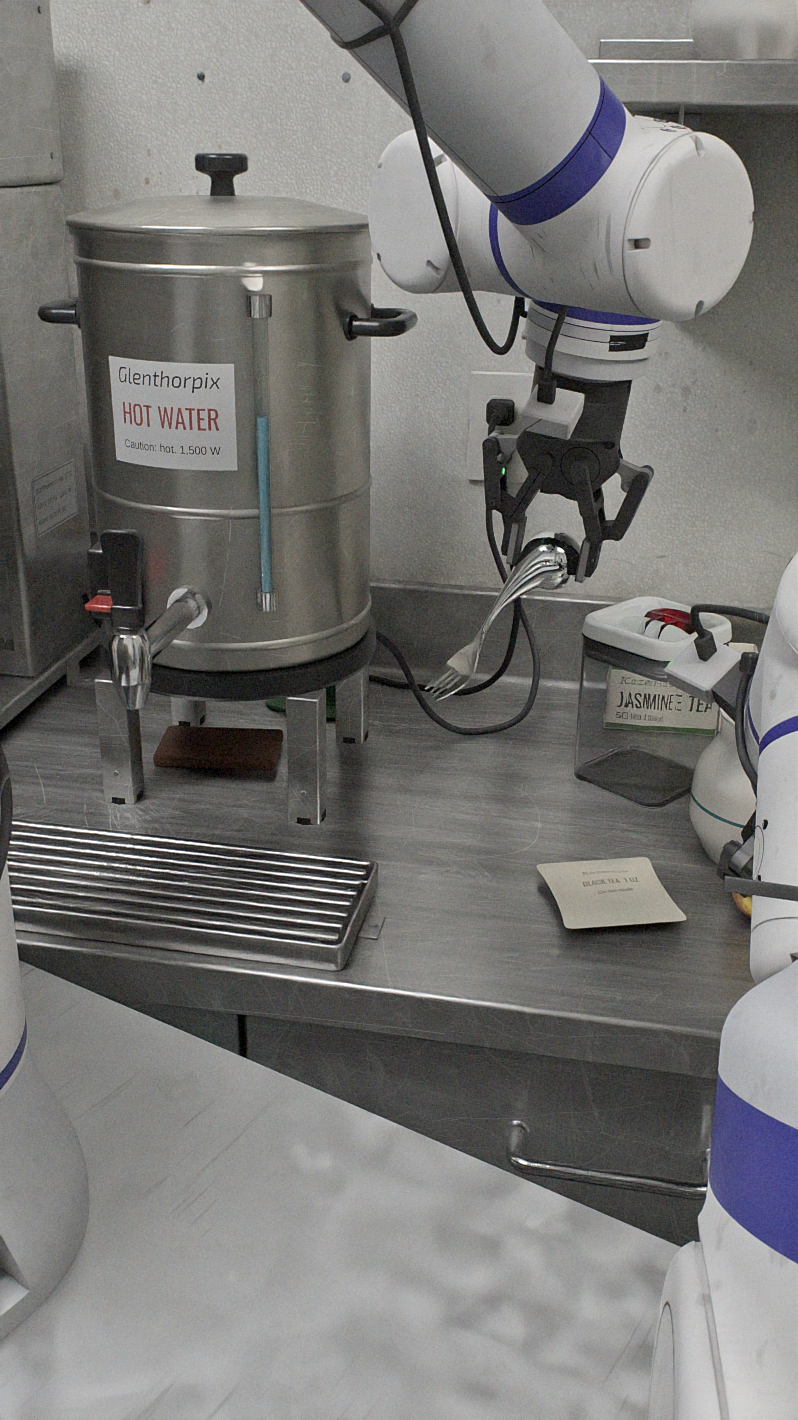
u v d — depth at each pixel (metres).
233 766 1.226
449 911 1.010
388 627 1.443
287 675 1.081
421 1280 0.640
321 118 1.281
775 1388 0.262
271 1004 0.941
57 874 1.047
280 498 1.026
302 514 1.041
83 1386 0.584
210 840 1.107
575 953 0.960
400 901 1.022
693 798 1.077
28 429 1.284
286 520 1.035
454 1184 0.699
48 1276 0.626
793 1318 0.262
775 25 0.986
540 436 0.944
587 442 0.992
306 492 1.036
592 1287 0.638
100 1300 0.627
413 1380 0.589
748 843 0.835
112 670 0.930
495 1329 0.615
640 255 0.710
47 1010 0.833
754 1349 0.269
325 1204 0.685
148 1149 0.720
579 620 1.395
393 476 1.409
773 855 0.619
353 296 1.016
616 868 1.036
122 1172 0.704
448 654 1.441
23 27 1.192
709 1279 0.288
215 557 1.035
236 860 1.030
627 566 1.397
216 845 1.047
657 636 1.161
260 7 1.253
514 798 1.184
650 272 0.717
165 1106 0.752
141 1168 0.707
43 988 0.855
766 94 0.934
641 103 0.953
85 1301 0.626
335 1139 0.729
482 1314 0.622
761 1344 0.268
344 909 1.005
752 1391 0.264
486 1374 0.592
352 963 0.945
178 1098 0.759
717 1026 0.883
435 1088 0.969
